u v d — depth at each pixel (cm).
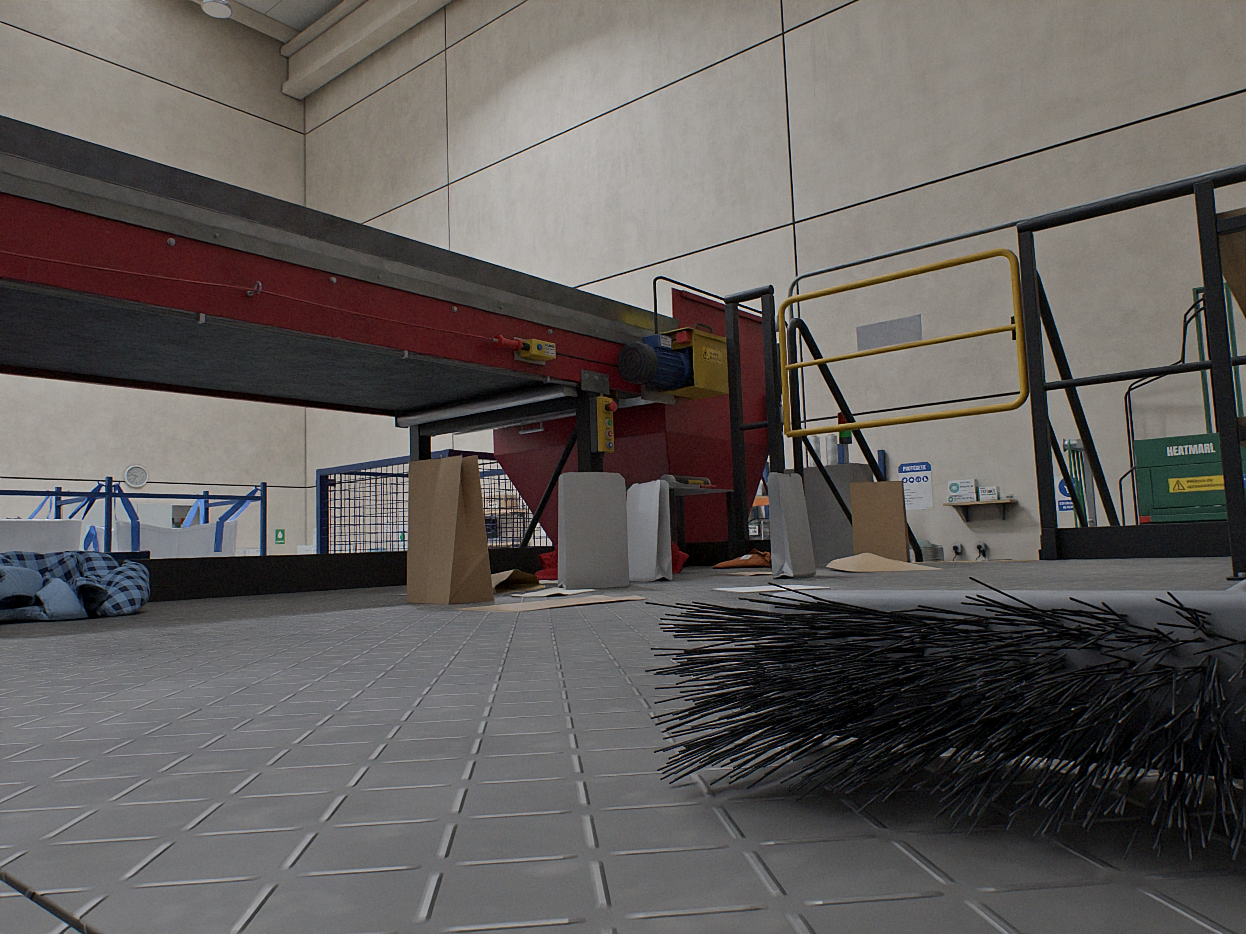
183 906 21.7
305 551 1306.1
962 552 756.8
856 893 21.0
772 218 894.5
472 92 1210.5
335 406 372.7
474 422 373.6
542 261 1105.7
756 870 22.7
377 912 20.9
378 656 75.0
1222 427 141.0
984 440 749.7
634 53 1024.7
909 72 808.8
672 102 985.0
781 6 901.5
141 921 20.9
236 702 53.1
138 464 1237.0
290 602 177.8
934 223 786.8
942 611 27.2
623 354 337.1
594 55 1065.7
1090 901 20.1
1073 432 705.6
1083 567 210.5
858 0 846.5
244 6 1389.2
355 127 1391.9
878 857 23.3
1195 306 556.6
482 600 154.5
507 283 301.5
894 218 811.1
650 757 35.4
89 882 23.6
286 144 1460.6
